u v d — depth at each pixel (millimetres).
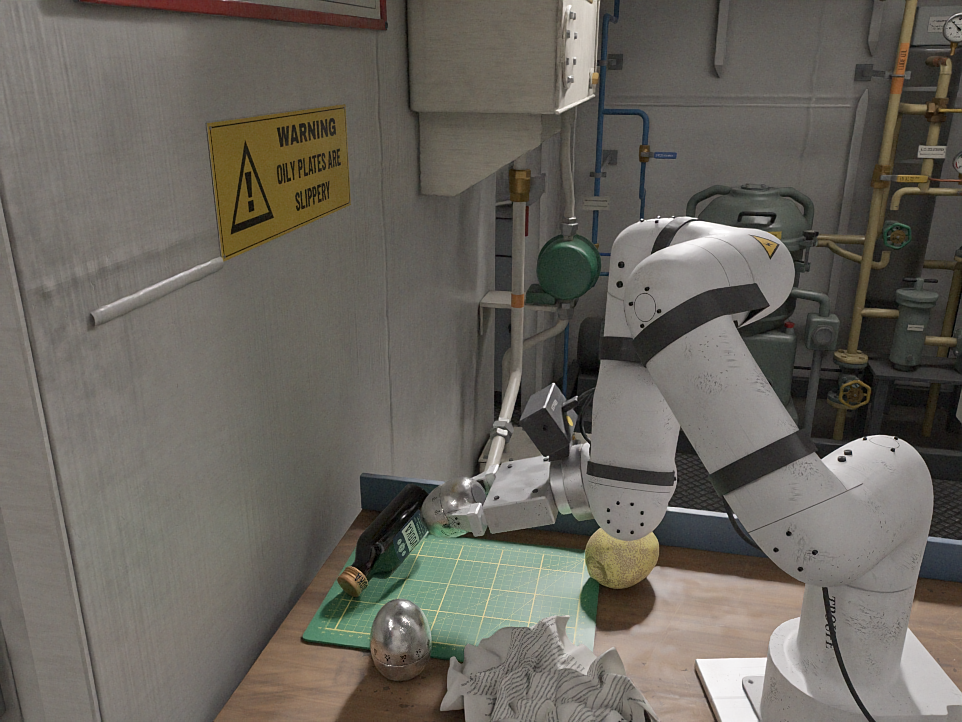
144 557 716
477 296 1929
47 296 580
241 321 848
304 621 893
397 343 1362
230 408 840
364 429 1237
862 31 3180
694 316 592
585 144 3537
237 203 820
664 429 735
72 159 594
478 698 755
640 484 752
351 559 997
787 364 3061
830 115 3298
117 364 660
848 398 2937
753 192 2945
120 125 642
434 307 1568
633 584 931
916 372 2974
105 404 649
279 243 918
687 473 3009
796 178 3402
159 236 701
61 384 600
